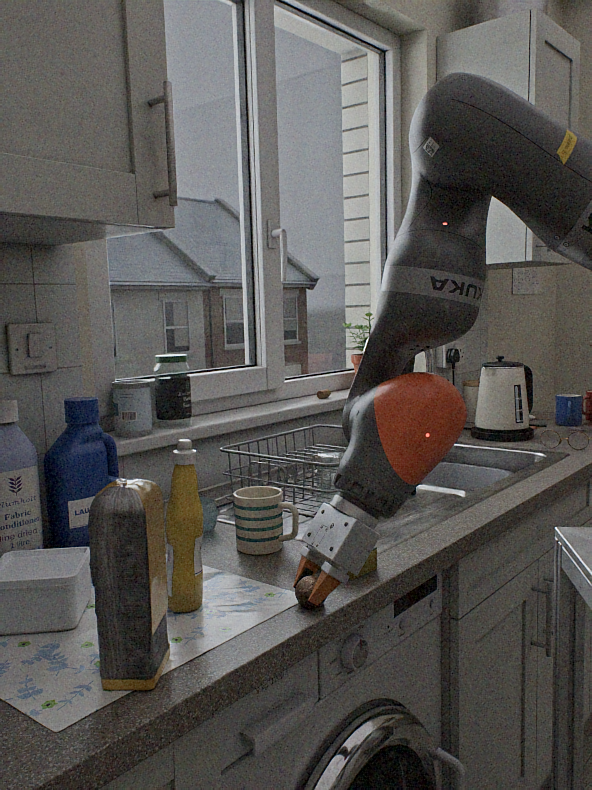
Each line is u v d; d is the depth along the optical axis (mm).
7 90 866
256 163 1782
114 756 666
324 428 1922
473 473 1913
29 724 696
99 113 967
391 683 1196
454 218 938
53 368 1266
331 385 2100
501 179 864
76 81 938
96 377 1439
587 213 867
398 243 947
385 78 2274
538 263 2318
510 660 1543
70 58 929
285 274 1801
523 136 839
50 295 1265
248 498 1139
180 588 927
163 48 1035
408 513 1371
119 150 995
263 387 1834
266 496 1213
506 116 834
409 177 2317
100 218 969
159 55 1030
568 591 1123
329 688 1048
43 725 693
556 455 1829
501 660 1504
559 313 3243
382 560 1113
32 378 1248
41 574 909
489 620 1424
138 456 1438
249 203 1805
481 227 953
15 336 1207
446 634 1332
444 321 914
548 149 847
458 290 906
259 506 1138
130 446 1393
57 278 1274
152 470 1469
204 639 860
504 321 2818
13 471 1123
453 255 900
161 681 768
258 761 938
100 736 672
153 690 750
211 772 826
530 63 2095
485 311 2660
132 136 1004
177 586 927
